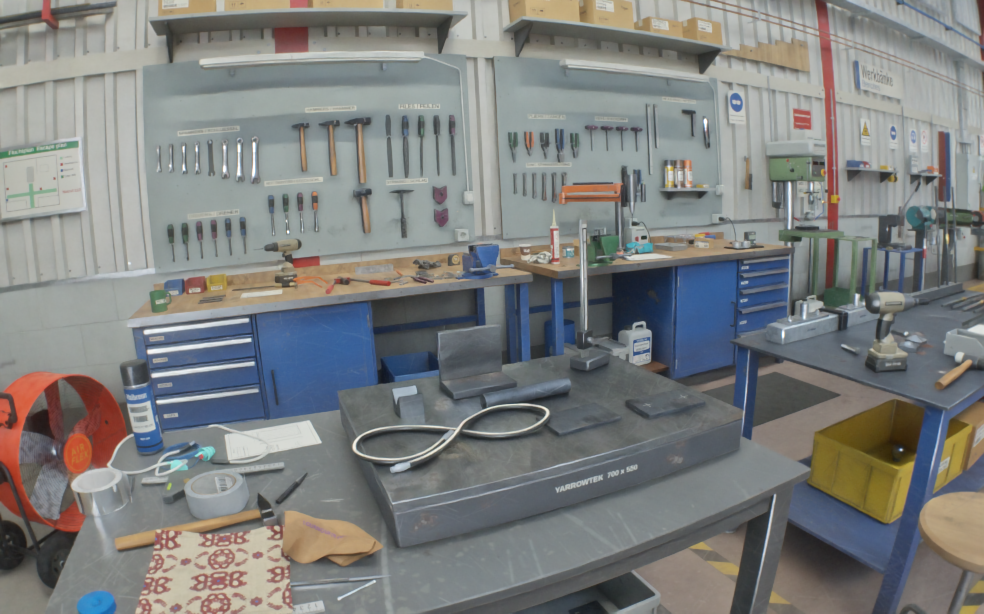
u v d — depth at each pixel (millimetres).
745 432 1918
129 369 1097
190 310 2434
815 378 3551
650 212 4122
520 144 3668
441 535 842
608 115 3873
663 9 3946
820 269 5031
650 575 1814
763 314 3758
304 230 3261
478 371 1325
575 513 900
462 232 3575
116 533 820
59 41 2578
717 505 873
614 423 1050
